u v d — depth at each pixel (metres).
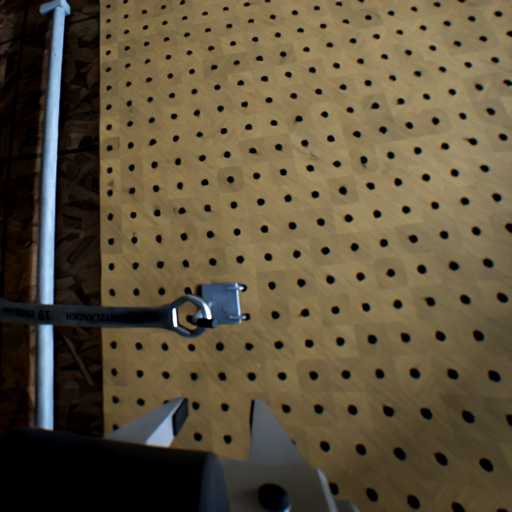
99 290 0.367
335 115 0.330
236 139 0.356
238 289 0.297
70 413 0.323
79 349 0.347
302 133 0.335
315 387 0.249
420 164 0.286
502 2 0.310
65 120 0.467
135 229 0.355
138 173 0.377
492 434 0.207
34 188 0.443
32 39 0.549
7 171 0.468
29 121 0.487
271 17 0.400
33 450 0.055
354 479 0.220
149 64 0.426
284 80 0.362
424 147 0.290
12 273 0.407
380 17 0.350
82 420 0.316
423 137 0.293
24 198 0.443
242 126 0.359
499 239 0.244
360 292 0.266
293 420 0.245
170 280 0.324
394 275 0.261
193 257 0.325
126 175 0.381
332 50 0.356
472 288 0.239
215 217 0.333
